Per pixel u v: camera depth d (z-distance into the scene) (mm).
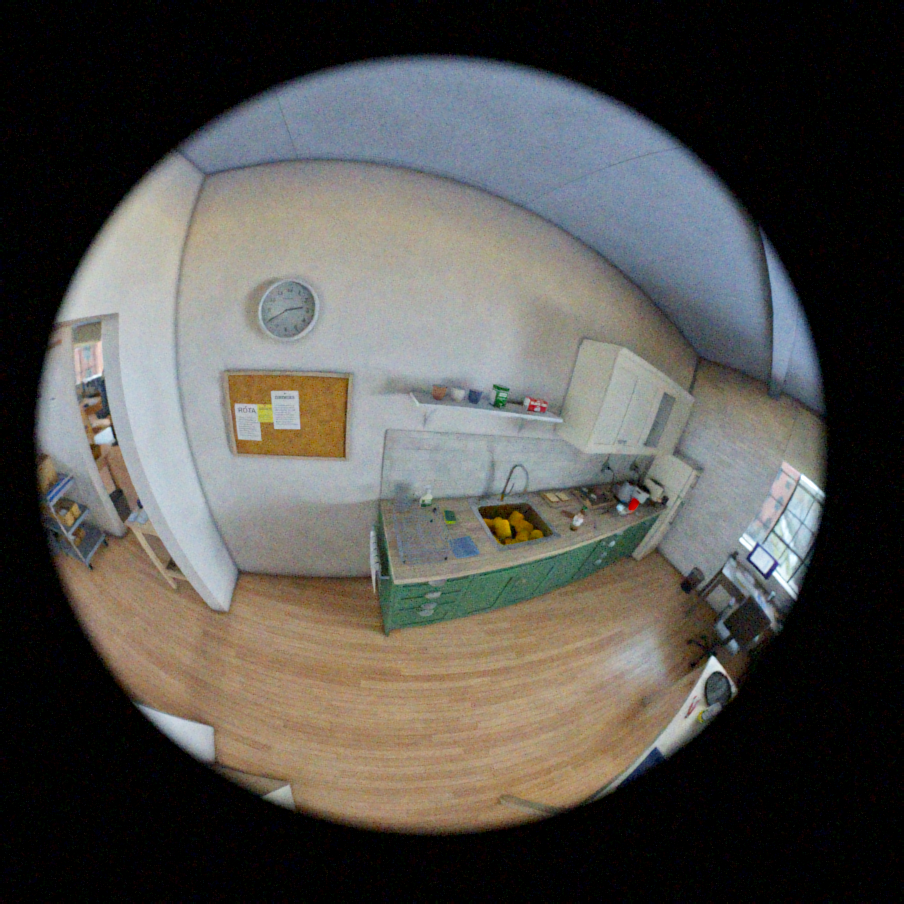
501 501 1726
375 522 1634
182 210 388
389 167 680
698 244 439
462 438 1495
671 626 1339
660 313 1462
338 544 1648
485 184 768
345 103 226
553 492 1930
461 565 1159
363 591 1759
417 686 1107
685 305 1089
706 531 1811
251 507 1326
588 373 1366
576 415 1481
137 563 1026
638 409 1413
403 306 1070
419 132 429
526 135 355
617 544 1856
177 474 905
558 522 1586
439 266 1012
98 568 649
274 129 263
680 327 1541
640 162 239
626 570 2195
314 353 1060
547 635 1521
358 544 1695
